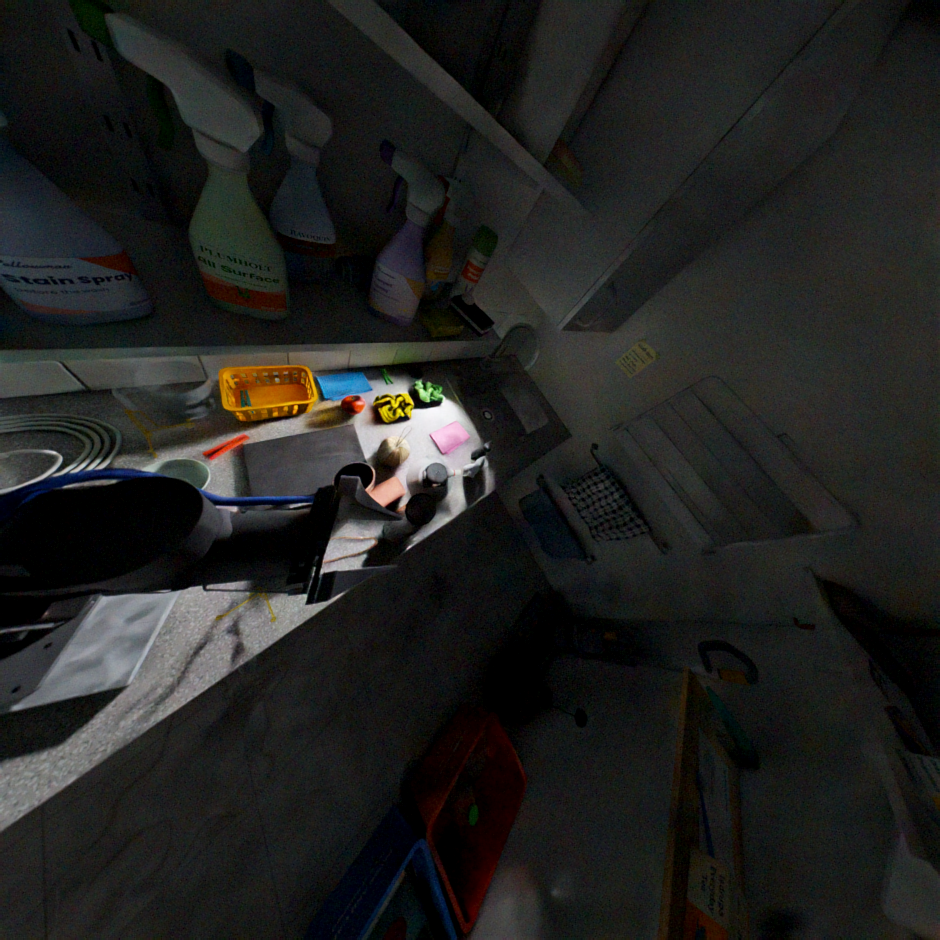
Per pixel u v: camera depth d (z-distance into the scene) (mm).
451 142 470
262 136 347
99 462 439
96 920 593
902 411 646
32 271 205
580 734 973
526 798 898
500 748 998
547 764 955
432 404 928
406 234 384
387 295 445
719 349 863
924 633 675
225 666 396
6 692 295
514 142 298
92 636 345
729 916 431
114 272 239
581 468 1345
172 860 668
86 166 296
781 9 363
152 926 618
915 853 348
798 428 776
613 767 833
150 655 368
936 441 622
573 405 1297
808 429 762
